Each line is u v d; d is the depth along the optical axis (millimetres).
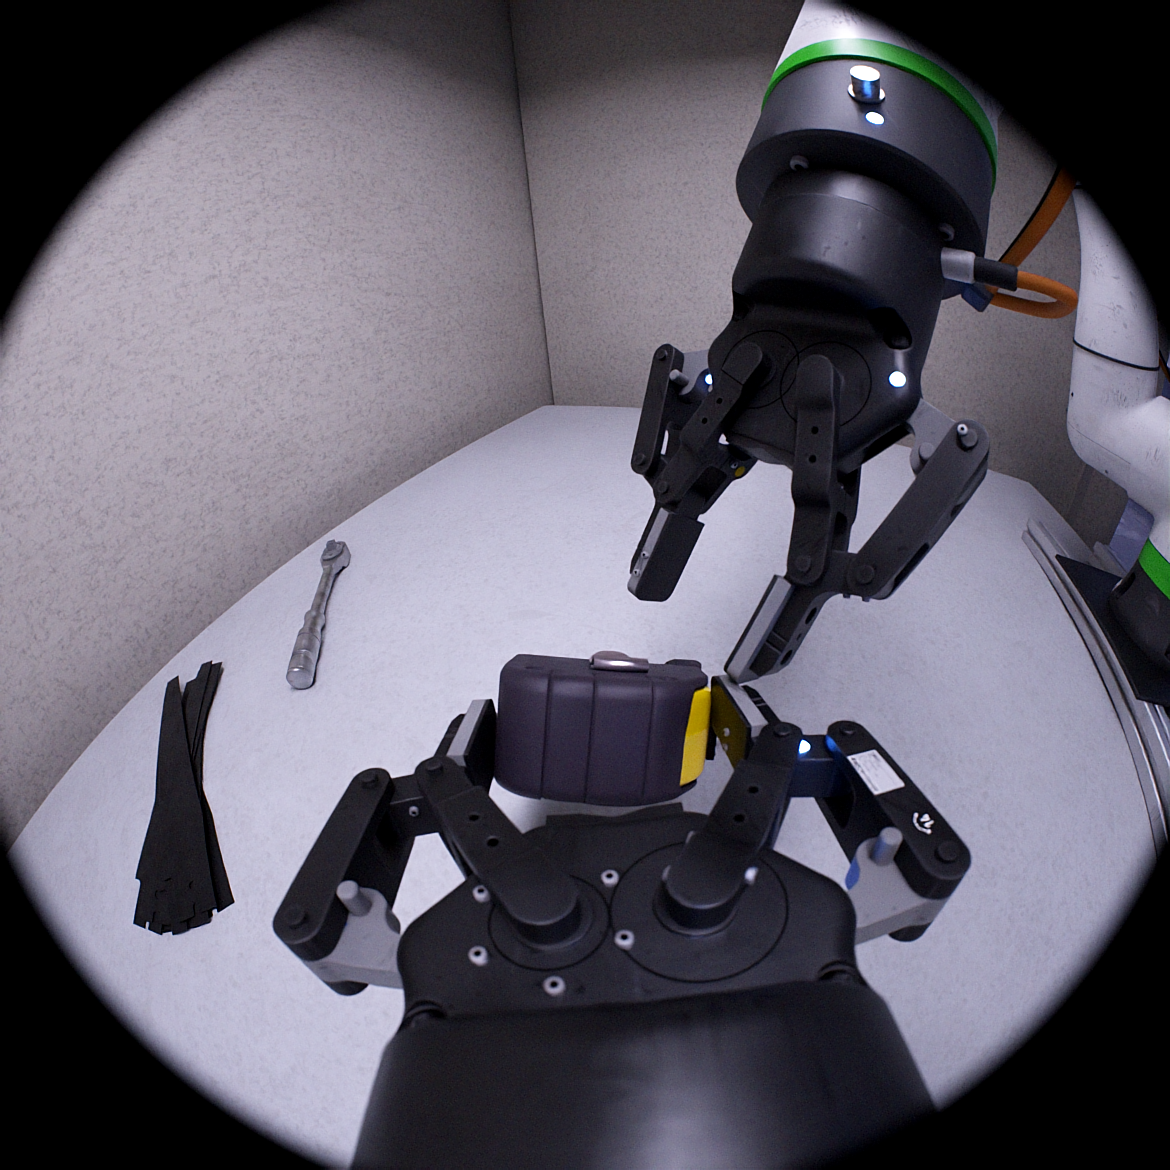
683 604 383
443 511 595
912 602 346
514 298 999
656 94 565
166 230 234
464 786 94
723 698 130
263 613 432
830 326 101
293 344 515
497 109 634
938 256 71
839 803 91
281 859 199
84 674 286
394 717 303
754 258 96
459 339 869
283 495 585
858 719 258
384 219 560
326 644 378
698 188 725
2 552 158
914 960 117
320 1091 76
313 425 604
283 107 254
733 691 128
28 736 185
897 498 527
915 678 275
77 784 198
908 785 68
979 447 69
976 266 63
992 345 601
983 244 61
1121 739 147
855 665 298
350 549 536
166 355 327
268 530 572
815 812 211
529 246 978
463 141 612
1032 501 510
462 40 406
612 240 906
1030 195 286
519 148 772
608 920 56
